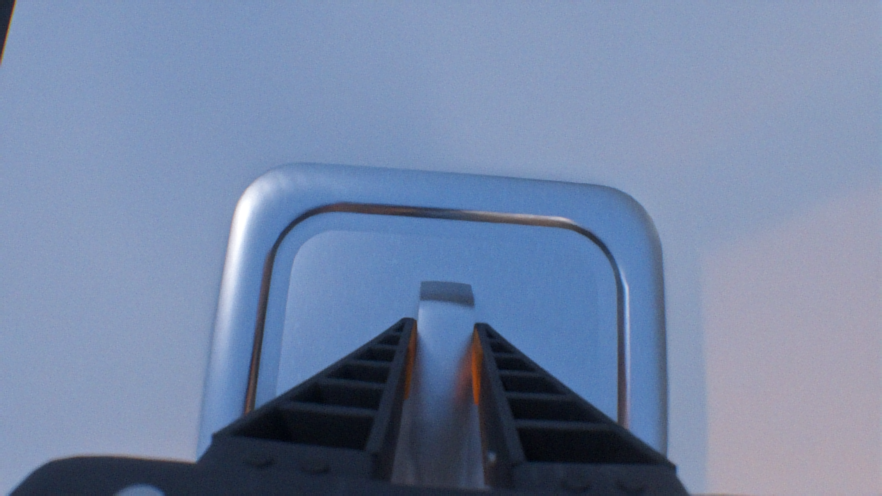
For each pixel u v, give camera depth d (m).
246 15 0.243
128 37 0.239
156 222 0.212
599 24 0.249
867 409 0.199
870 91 0.248
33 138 0.222
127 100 0.228
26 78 0.231
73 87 0.230
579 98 0.236
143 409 0.191
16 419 0.186
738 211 0.224
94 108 0.227
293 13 0.244
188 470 0.064
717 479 0.191
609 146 0.230
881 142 0.239
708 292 0.212
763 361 0.205
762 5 0.260
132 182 0.217
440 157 0.225
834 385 0.202
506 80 0.237
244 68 0.235
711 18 0.255
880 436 0.196
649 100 0.238
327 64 0.236
